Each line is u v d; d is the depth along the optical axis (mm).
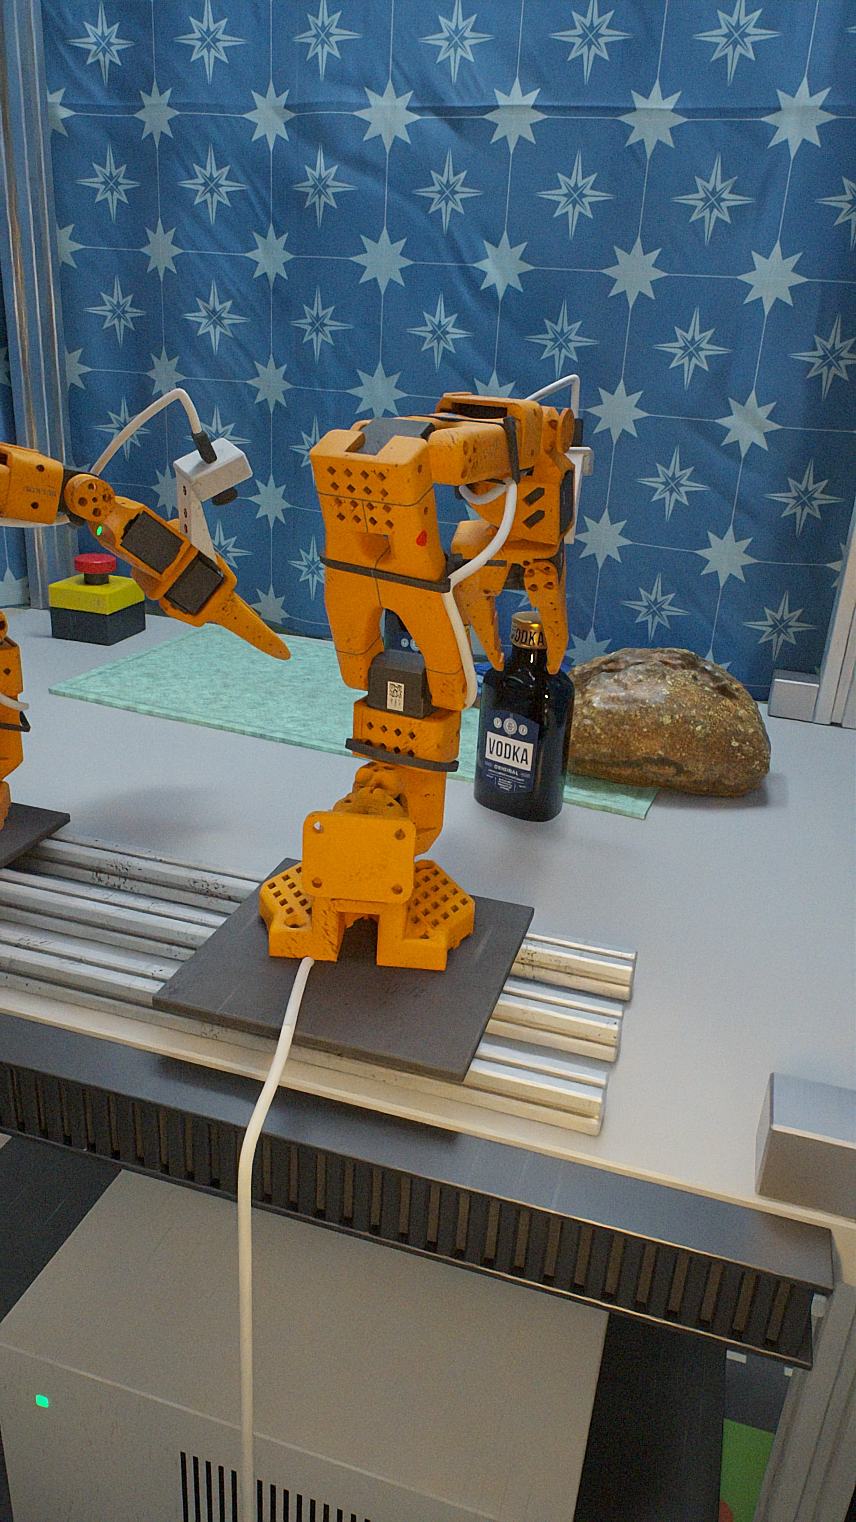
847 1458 467
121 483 1166
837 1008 548
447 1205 431
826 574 969
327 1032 463
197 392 1082
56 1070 474
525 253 944
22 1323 790
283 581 1133
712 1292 410
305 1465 718
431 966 510
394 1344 792
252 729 854
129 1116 468
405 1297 830
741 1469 1182
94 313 1097
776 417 919
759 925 621
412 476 450
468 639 521
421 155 951
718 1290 407
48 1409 785
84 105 1025
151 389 1111
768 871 686
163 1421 748
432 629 501
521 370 981
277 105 972
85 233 1068
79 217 1062
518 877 659
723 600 988
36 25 973
